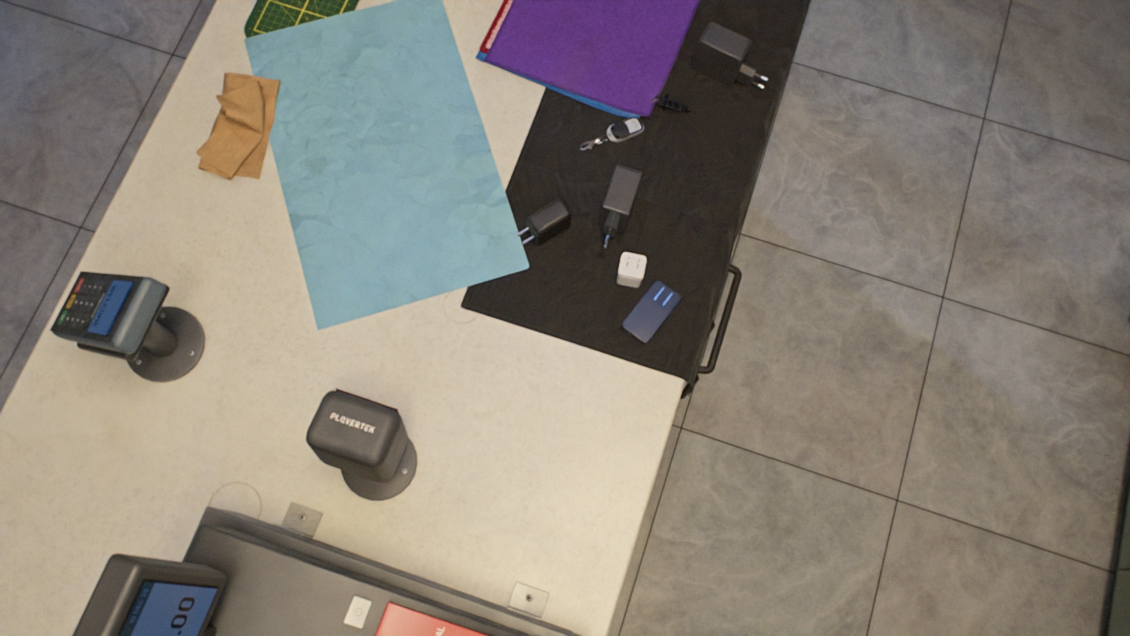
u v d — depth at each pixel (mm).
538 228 1066
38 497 1014
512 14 1192
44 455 1028
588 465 1033
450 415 1047
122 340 863
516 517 1015
